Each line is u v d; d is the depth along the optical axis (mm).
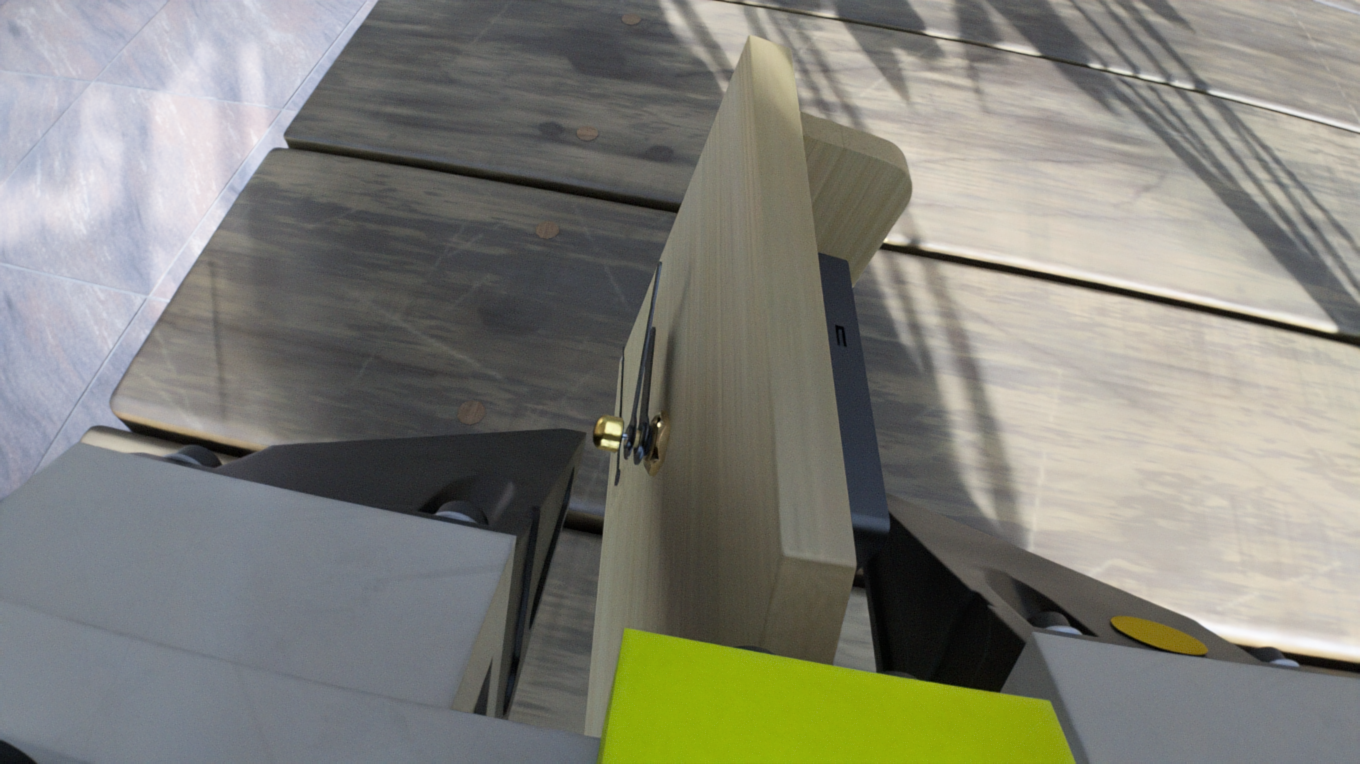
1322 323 296
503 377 264
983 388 271
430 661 58
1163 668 73
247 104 1457
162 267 1244
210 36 1563
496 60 349
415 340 270
